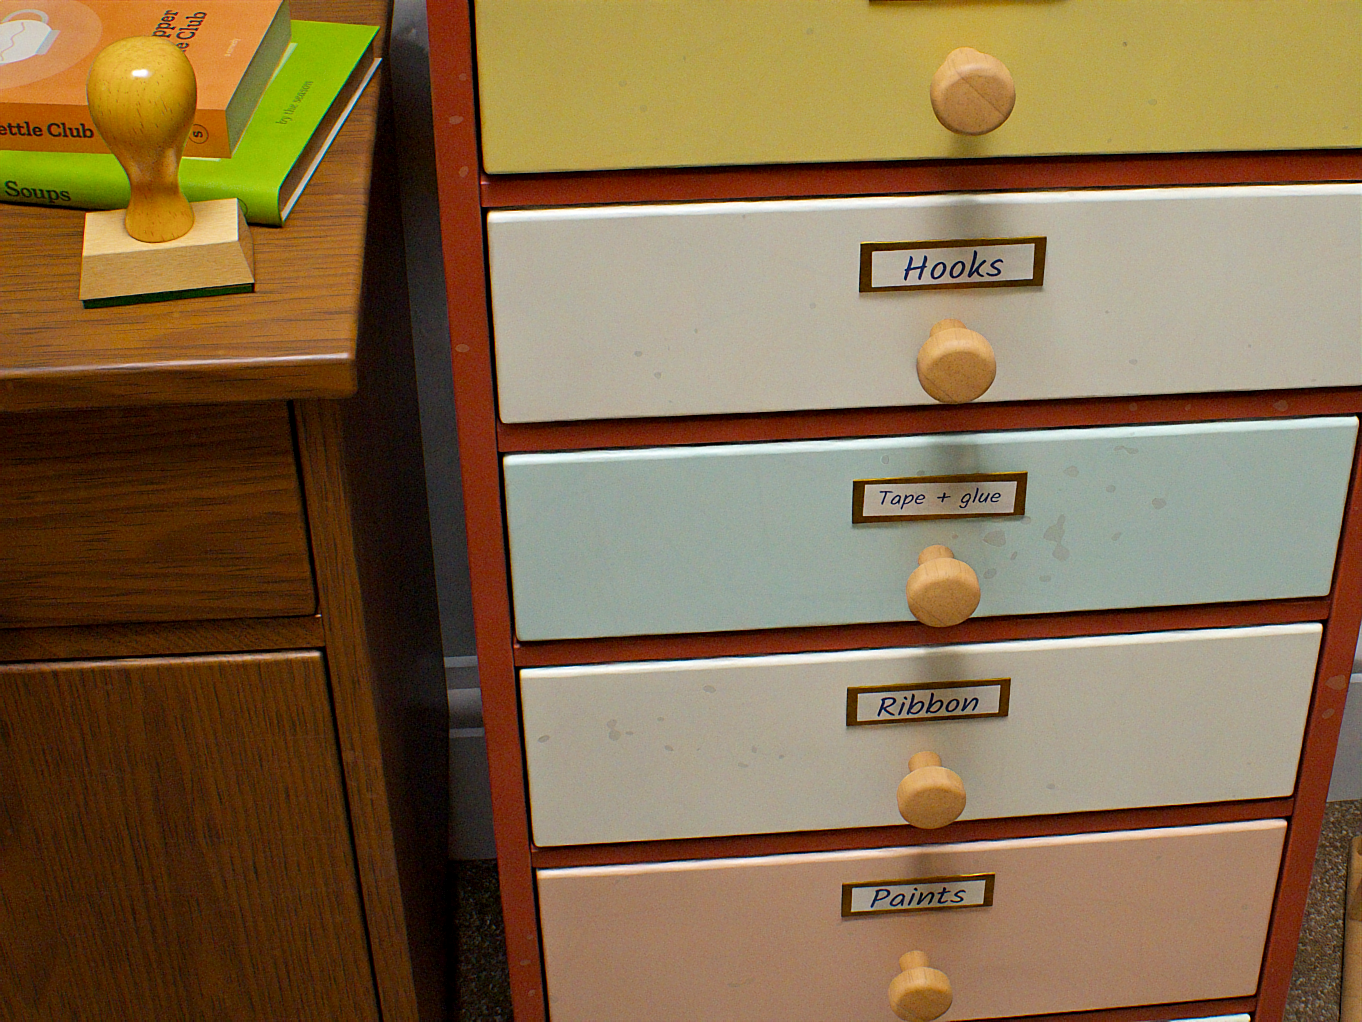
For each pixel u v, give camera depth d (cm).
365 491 111.3
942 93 95.4
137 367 96.8
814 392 106.2
